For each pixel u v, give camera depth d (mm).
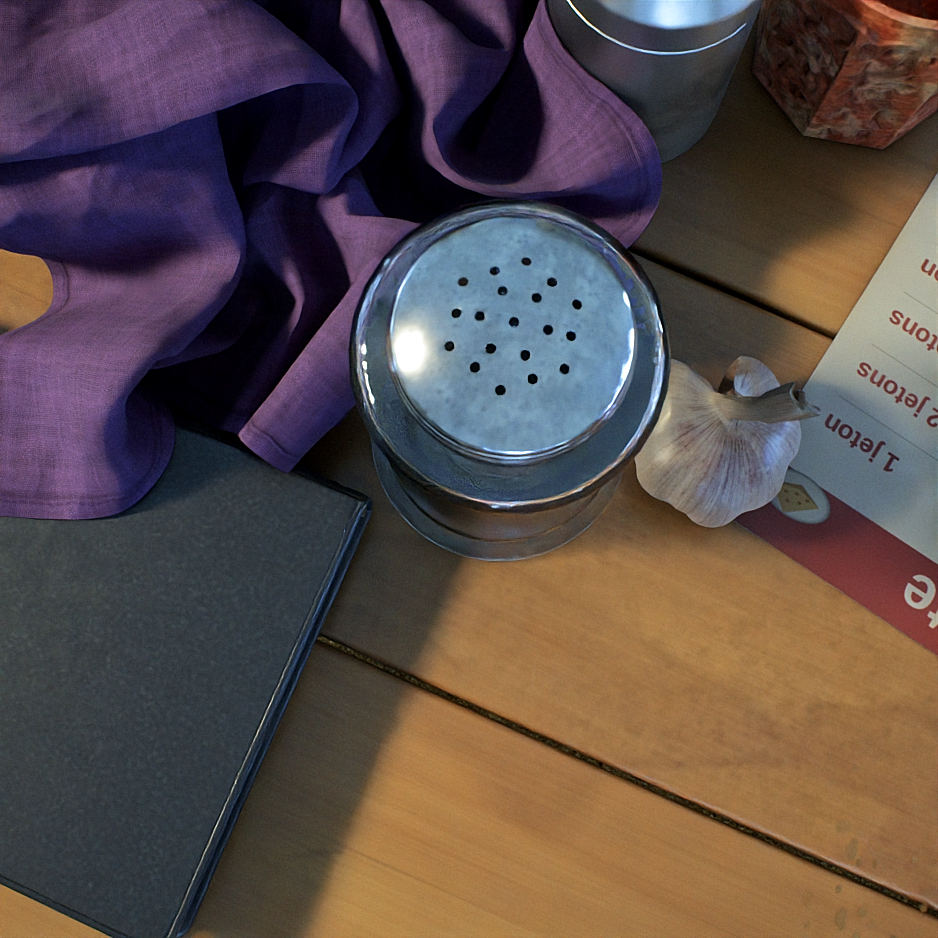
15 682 414
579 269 333
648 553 448
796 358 459
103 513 421
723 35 382
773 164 472
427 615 444
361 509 424
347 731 438
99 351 403
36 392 422
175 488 425
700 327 461
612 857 431
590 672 441
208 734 411
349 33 426
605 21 379
